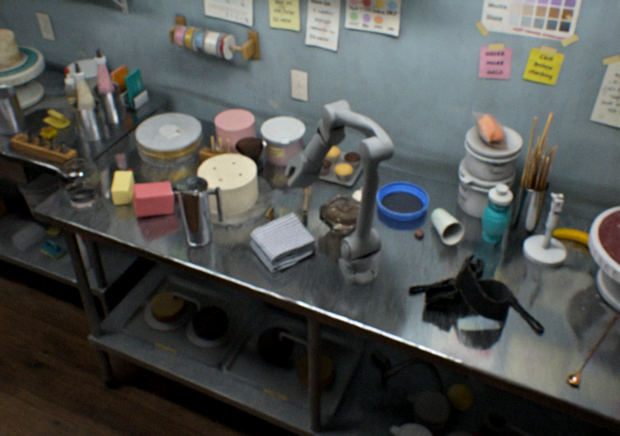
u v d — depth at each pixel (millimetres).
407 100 2362
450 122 2332
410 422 2330
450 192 2316
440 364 1770
